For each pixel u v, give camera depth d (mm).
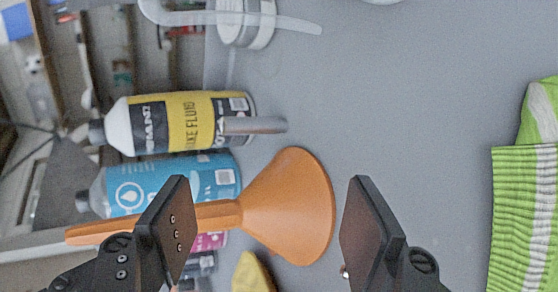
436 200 68
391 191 99
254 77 216
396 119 80
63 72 2069
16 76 1960
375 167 107
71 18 1467
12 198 1924
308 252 179
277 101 191
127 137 235
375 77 82
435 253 72
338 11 78
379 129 95
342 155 133
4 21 1242
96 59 2025
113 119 234
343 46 93
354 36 80
